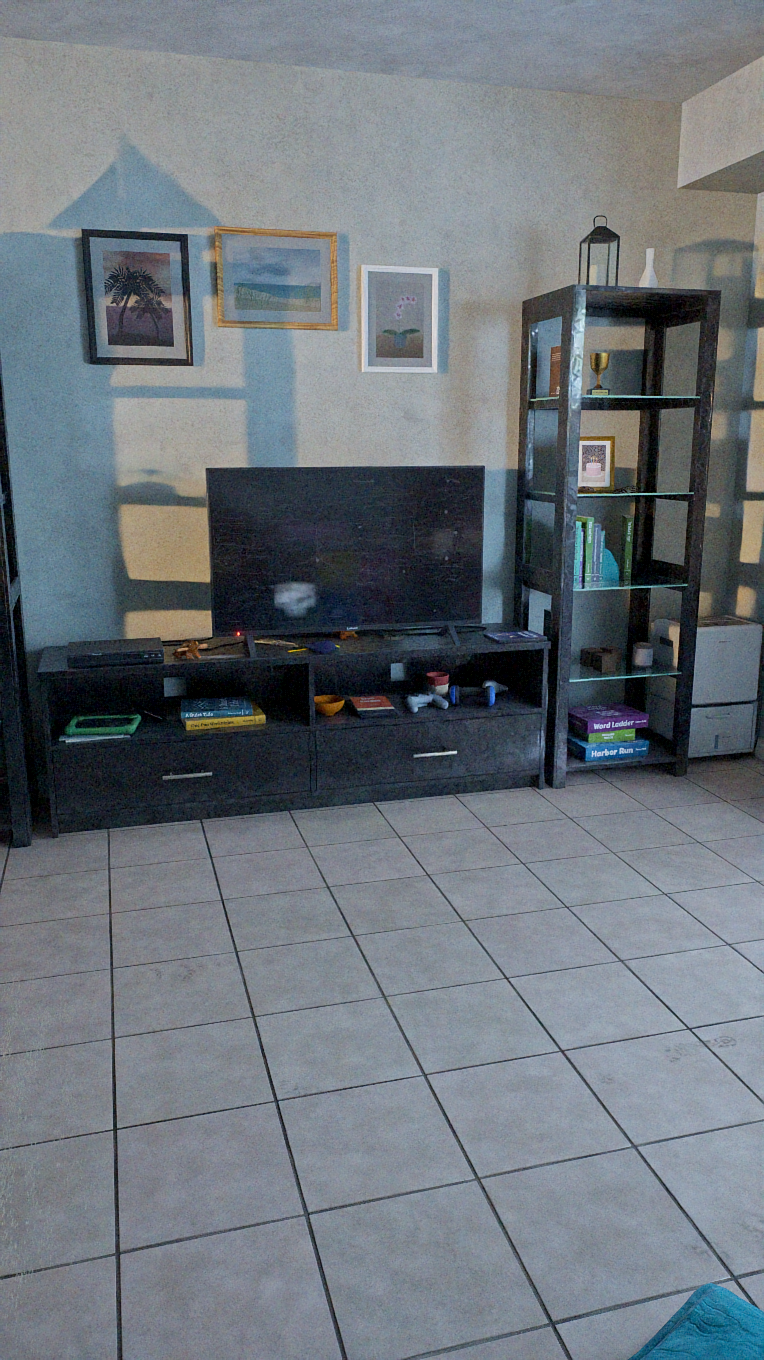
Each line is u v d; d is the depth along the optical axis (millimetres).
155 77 3218
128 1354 1414
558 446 3470
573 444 3418
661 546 4079
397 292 3559
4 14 2924
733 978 2396
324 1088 1991
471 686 3942
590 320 3786
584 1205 1686
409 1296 1508
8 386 3301
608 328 3813
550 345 3766
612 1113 1916
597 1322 1463
